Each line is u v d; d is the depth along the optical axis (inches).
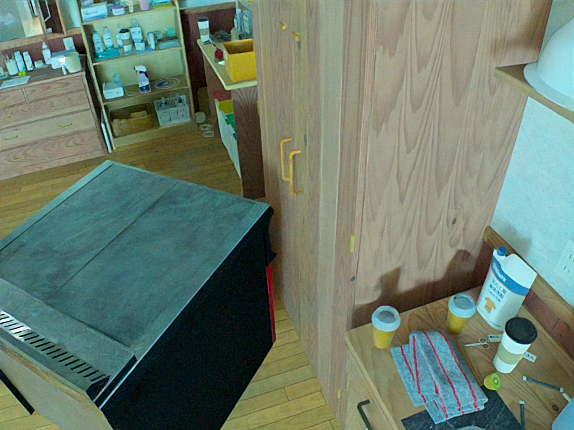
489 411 42.96
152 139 154.27
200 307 54.14
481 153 46.30
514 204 49.62
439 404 43.64
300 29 47.28
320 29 42.30
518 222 49.65
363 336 50.96
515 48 39.37
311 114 50.64
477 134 44.42
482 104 42.21
